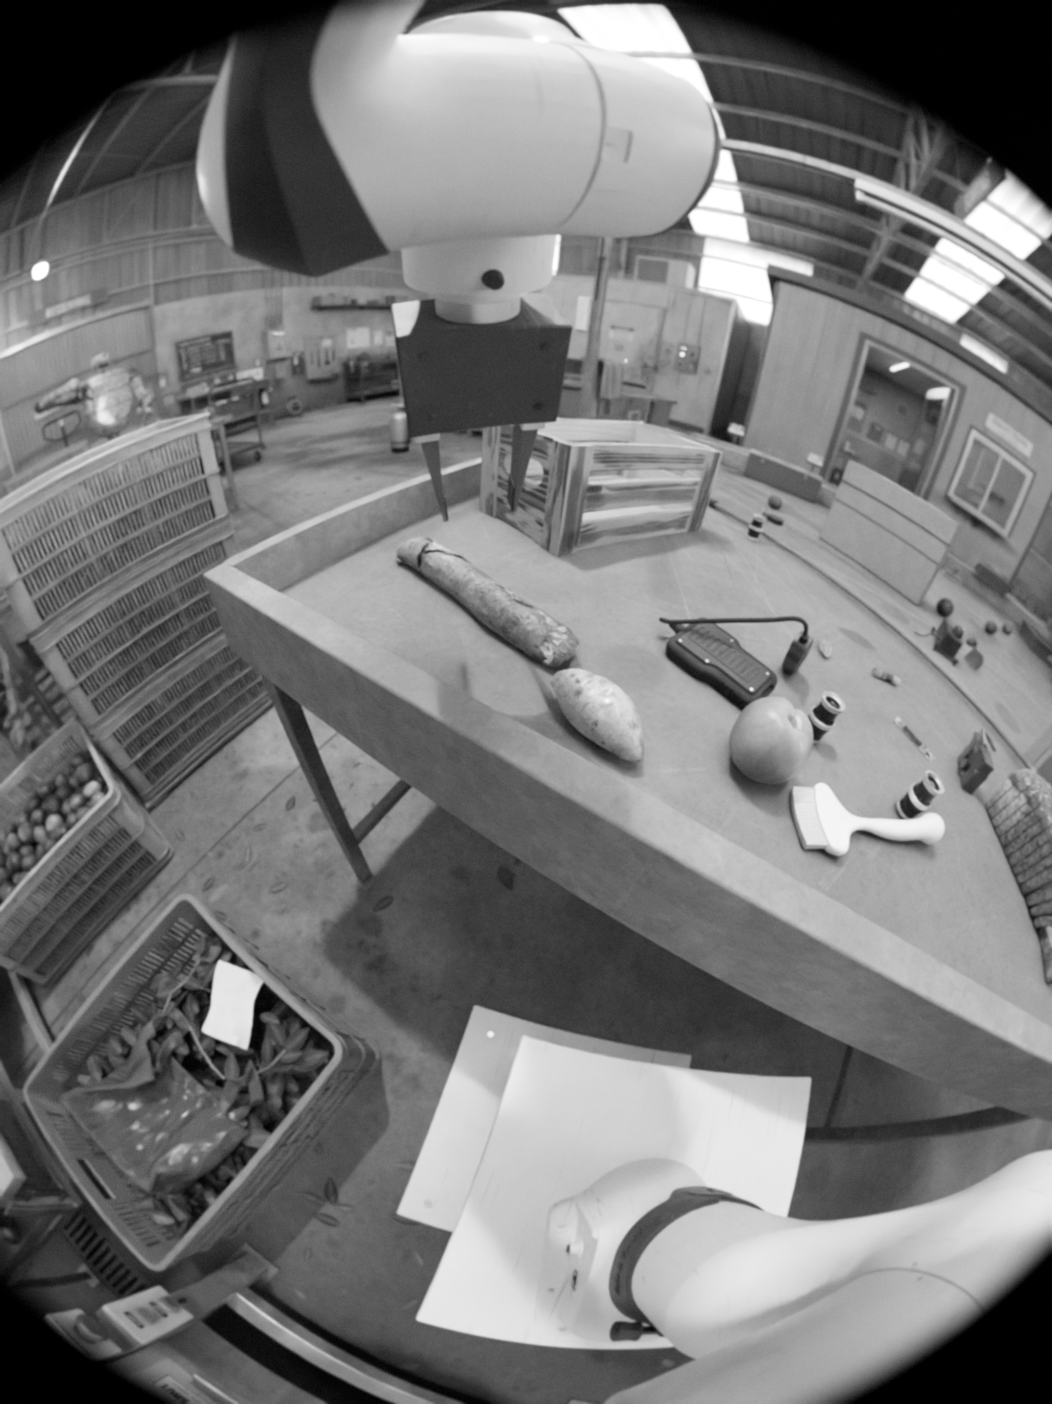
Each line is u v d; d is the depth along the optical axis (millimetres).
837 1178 485
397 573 596
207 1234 285
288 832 1071
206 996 662
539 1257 211
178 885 922
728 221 3477
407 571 601
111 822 762
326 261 78
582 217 82
